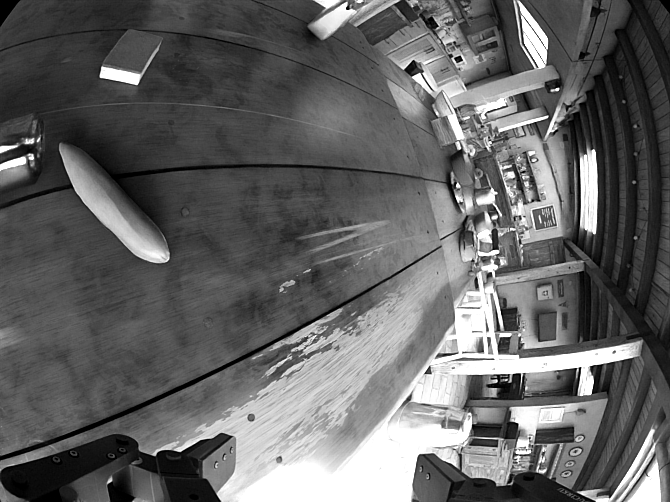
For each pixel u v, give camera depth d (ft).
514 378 11.197
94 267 0.514
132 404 0.519
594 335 9.401
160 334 0.651
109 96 0.520
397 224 1.858
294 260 1.111
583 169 10.377
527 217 16.493
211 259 0.831
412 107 2.992
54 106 0.341
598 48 2.901
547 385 16.979
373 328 1.449
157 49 0.622
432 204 2.676
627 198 4.678
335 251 1.315
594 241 9.438
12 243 0.275
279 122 1.150
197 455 0.205
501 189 12.284
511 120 11.042
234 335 0.849
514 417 8.692
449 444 4.592
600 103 5.268
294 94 1.258
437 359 5.244
